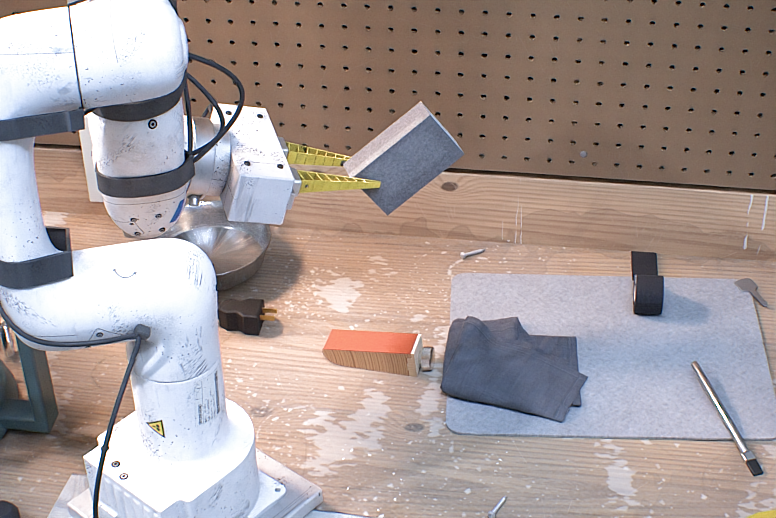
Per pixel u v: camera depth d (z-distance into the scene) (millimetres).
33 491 1341
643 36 1487
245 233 1668
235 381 1472
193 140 1306
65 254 1107
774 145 1539
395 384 1466
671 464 1362
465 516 1312
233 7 1534
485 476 1354
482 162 1605
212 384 1201
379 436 1402
